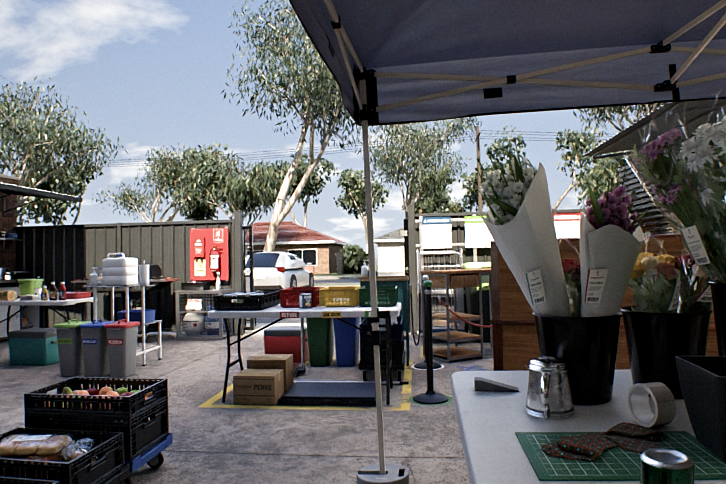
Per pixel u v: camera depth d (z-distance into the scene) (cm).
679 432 102.9
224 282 786.6
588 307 125.6
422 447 297.1
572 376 126.4
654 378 129.8
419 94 261.6
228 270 775.2
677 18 228.3
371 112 258.6
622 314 128.8
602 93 250.6
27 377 493.3
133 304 745.1
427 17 234.0
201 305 763.1
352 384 431.2
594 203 119.5
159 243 800.4
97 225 808.9
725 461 85.8
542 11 227.3
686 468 54.0
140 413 246.8
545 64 253.9
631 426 103.6
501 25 235.4
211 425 344.3
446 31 240.4
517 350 254.0
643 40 243.5
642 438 99.6
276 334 550.4
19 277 785.3
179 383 467.4
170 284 795.8
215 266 762.7
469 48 249.4
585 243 119.9
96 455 231.6
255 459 283.2
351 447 299.8
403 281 535.2
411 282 753.2
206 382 470.5
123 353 489.5
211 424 346.5
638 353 133.2
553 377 117.6
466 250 750.3
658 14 225.9
